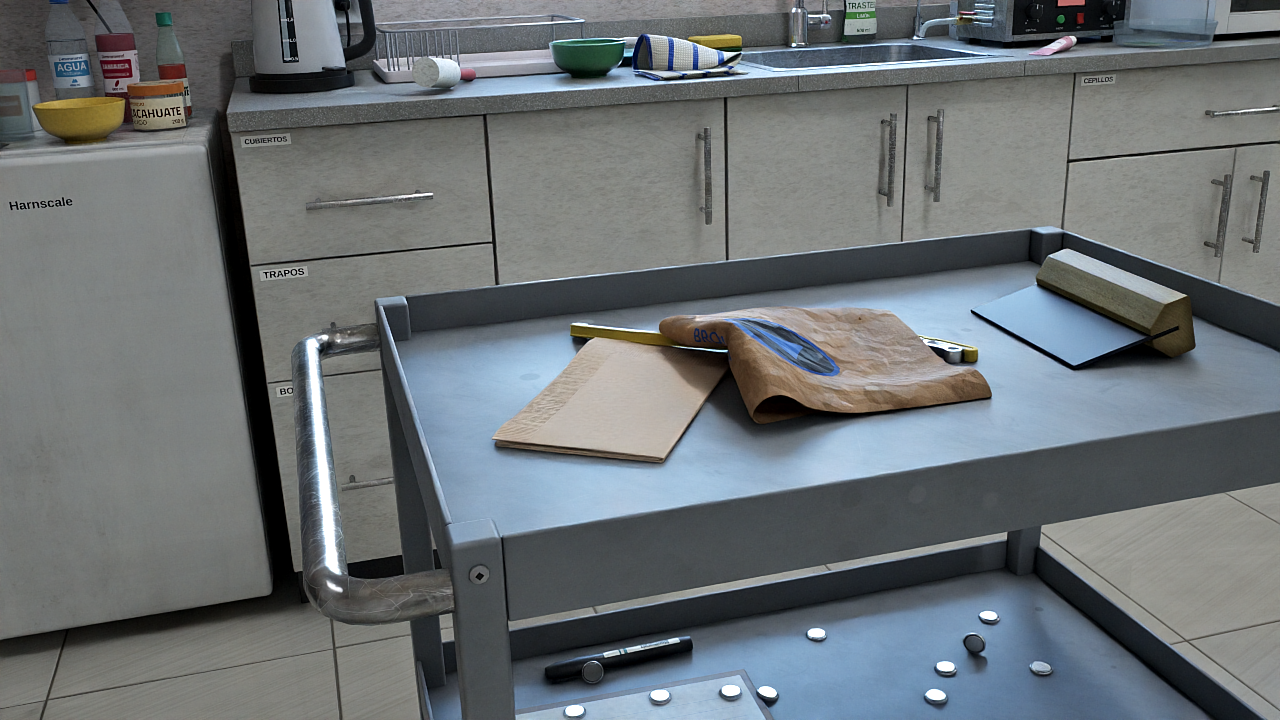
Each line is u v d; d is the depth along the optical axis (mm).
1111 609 1110
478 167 1996
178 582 2095
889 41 2668
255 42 2073
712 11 2634
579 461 726
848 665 1081
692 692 1043
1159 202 2403
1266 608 2082
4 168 1818
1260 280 2536
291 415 2035
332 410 2053
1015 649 1096
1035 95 2249
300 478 699
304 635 2100
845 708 1021
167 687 1964
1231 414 762
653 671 1082
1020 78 2229
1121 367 850
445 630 2101
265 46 2054
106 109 1905
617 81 2073
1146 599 2123
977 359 876
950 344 883
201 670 2008
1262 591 2135
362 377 2050
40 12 2268
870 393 790
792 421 775
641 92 2010
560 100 1976
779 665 1084
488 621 580
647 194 2092
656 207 2104
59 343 1918
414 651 1054
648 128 2056
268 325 1978
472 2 2485
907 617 1153
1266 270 2533
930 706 1019
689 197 2116
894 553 2310
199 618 2166
